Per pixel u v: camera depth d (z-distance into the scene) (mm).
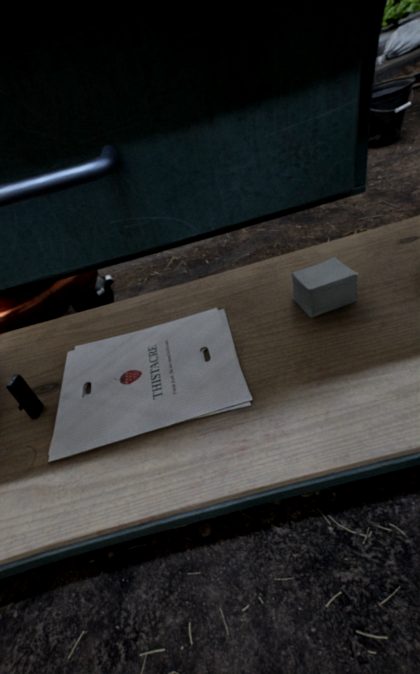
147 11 222
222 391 727
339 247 1042
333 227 1710
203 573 757
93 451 697
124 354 886
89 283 1400
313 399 673
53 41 224
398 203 1741
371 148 2350
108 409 762
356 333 774
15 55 226
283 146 272
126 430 709
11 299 1244
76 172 228
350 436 603
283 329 835
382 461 582
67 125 246
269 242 1746
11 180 261
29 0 274
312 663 632
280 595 702
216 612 704
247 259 1675
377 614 657
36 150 252
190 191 281
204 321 915
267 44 238
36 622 768
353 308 835
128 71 235
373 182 1975
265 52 240
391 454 571
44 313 1287
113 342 934
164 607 729
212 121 257
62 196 271
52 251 293
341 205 1860
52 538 588
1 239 283
